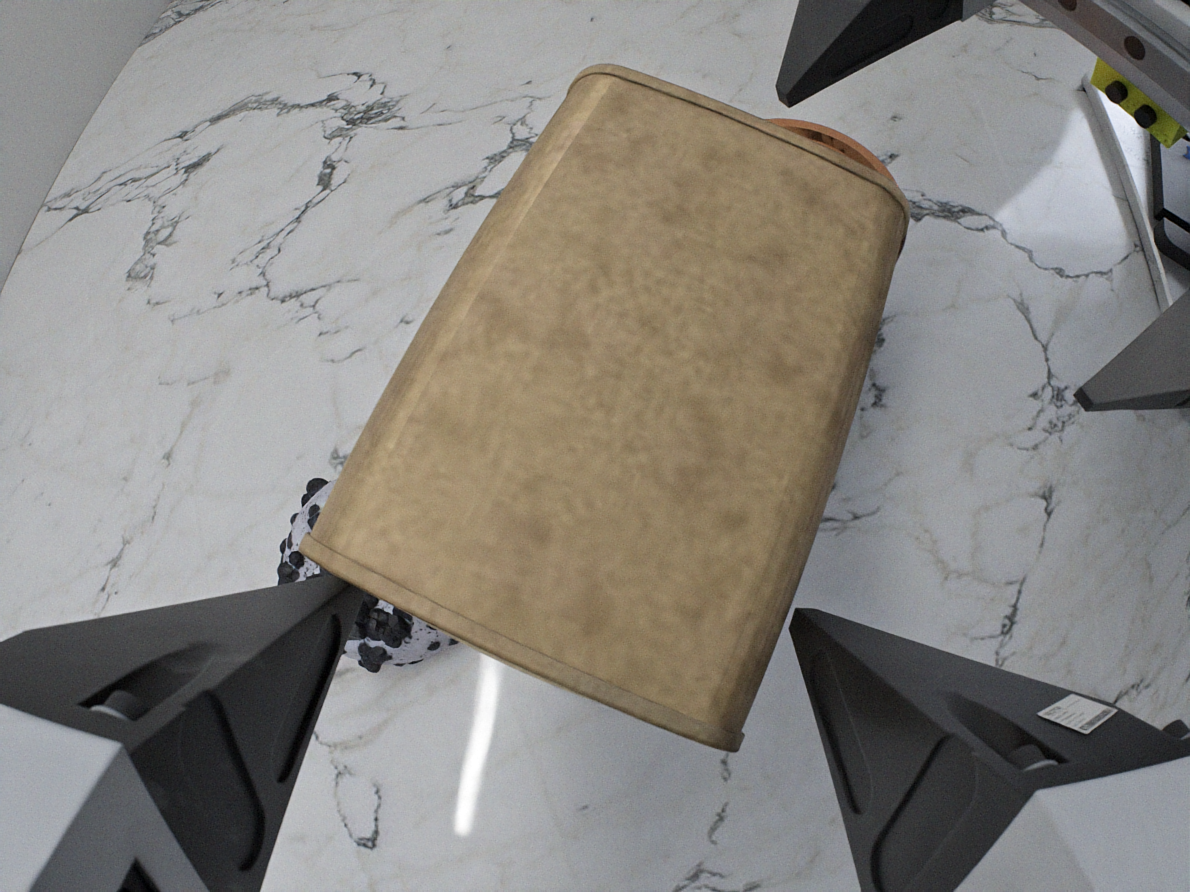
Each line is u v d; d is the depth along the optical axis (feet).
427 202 0.944
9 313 1.021
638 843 0.662
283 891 0.670
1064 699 0.215
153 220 1.023
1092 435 0.739
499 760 0.703
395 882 0.667
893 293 0.825
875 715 0.247
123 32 1.197
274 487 0.829
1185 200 0.761
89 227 1.052
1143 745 0.169
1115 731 0.183
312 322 0.900
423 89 1.030
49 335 0.979
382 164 0.981
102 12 1.102
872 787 0.238
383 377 0.859
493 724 0.716
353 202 0.962
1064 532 0.708
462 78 1.027
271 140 1.040
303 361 0.882
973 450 0.752
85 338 0.960
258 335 0.906
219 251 0.970
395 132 1.002
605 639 0.270
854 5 0.363
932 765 0.202
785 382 0.303
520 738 0.709
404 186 0.960
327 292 0.913
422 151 0.979
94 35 1.106
